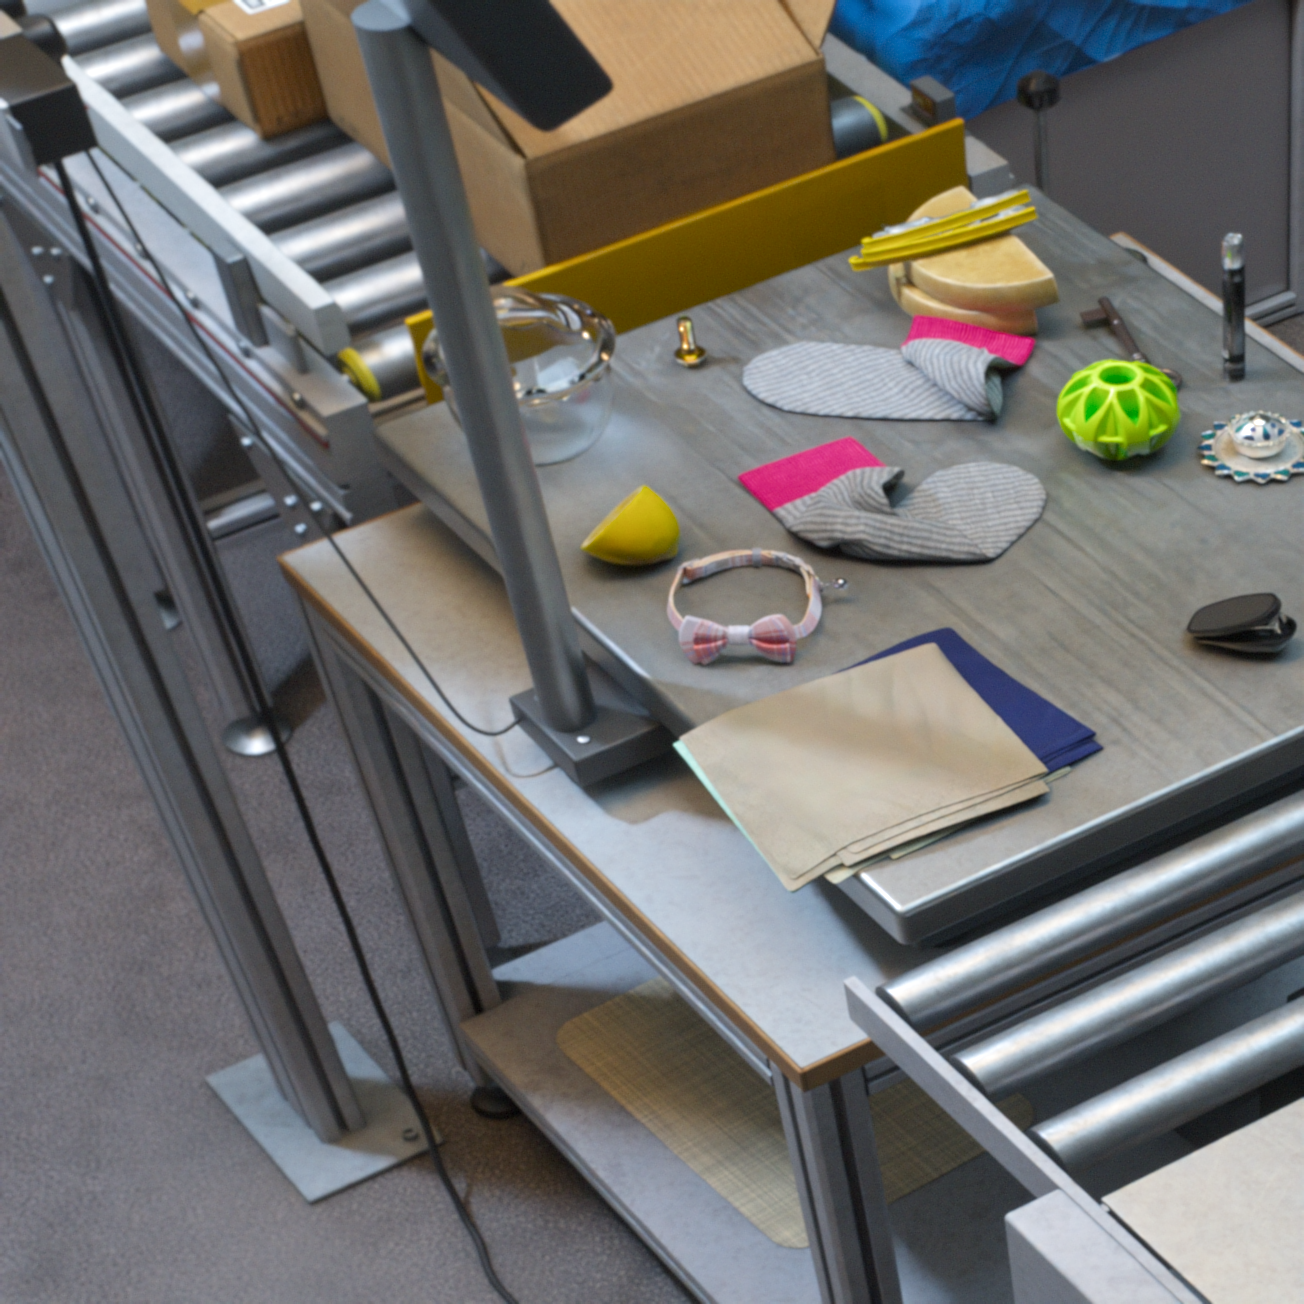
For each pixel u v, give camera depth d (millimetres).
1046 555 2159
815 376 2286
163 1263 2773
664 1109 2672
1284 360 2292
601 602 2139
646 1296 2738
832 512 2147
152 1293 2753
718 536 2180
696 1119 2664
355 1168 2828
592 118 2251
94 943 3024
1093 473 2214
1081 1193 1814
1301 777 2147
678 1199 2612
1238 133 3370
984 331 2301
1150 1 3145
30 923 3043
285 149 2508
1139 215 3377
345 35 2368
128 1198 2822
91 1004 2973
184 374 3592
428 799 2527
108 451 3117
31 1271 2771
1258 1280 1767
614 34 2270
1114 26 3144
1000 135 3190
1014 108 3174
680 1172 2630
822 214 2411
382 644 2256
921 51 3012
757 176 2357
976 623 2116
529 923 3027
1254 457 2215
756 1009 2024
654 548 2137
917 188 2444
